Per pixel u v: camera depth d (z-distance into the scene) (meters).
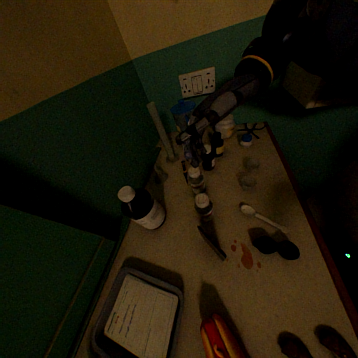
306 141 0.617
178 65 0.463
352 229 0.893
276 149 0.453
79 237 0.258
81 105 0.295
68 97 0.267
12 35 0.187
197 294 0.254
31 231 0.188
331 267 0.228
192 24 0.372
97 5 0.328
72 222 0.275
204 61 0.441
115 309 0.262
